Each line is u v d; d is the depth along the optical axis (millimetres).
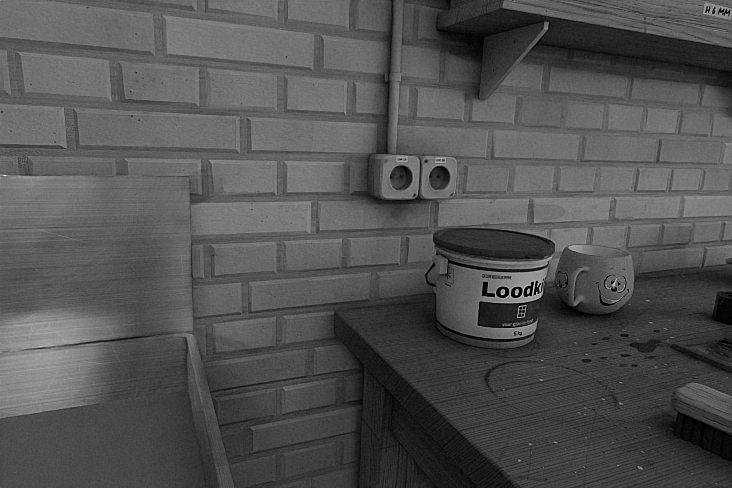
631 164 1071
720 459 474
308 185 791
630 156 1060
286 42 734
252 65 724
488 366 648
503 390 587
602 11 739
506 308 685
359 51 780
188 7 675
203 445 524
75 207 629
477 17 727
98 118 658
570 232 1037
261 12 713
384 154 809
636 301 948
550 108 950
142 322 690
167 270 689
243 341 801
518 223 978
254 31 714
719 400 490
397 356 666
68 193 623
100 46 643
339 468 929
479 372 630
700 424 491
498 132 917
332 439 910
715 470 457
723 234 1244
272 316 815
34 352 633
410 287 908
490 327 693
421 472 1007
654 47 889
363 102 799
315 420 884
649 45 873
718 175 1190
